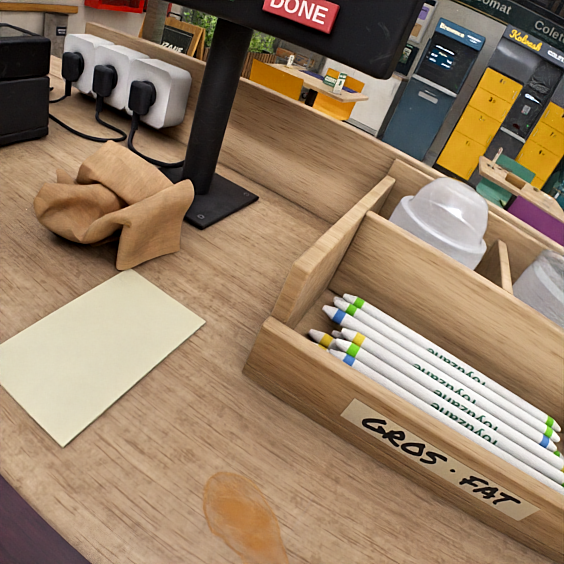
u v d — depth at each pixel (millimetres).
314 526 201
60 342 234
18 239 293
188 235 377
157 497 186
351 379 227
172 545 170
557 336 278
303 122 452
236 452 223
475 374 299
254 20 271
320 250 241
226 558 173
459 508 234
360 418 236
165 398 235
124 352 247
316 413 254
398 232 307
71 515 163
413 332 314
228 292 333
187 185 314
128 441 205
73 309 258
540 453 251
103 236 295
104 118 540
